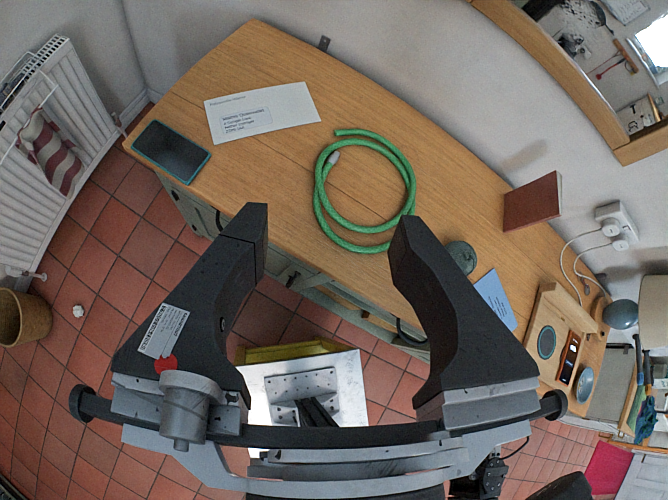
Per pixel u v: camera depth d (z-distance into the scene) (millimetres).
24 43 389
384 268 587
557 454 1656
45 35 451
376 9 495
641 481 1742
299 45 625
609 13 238
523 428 84
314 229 561
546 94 470
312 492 52
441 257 122
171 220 1222
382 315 1030
